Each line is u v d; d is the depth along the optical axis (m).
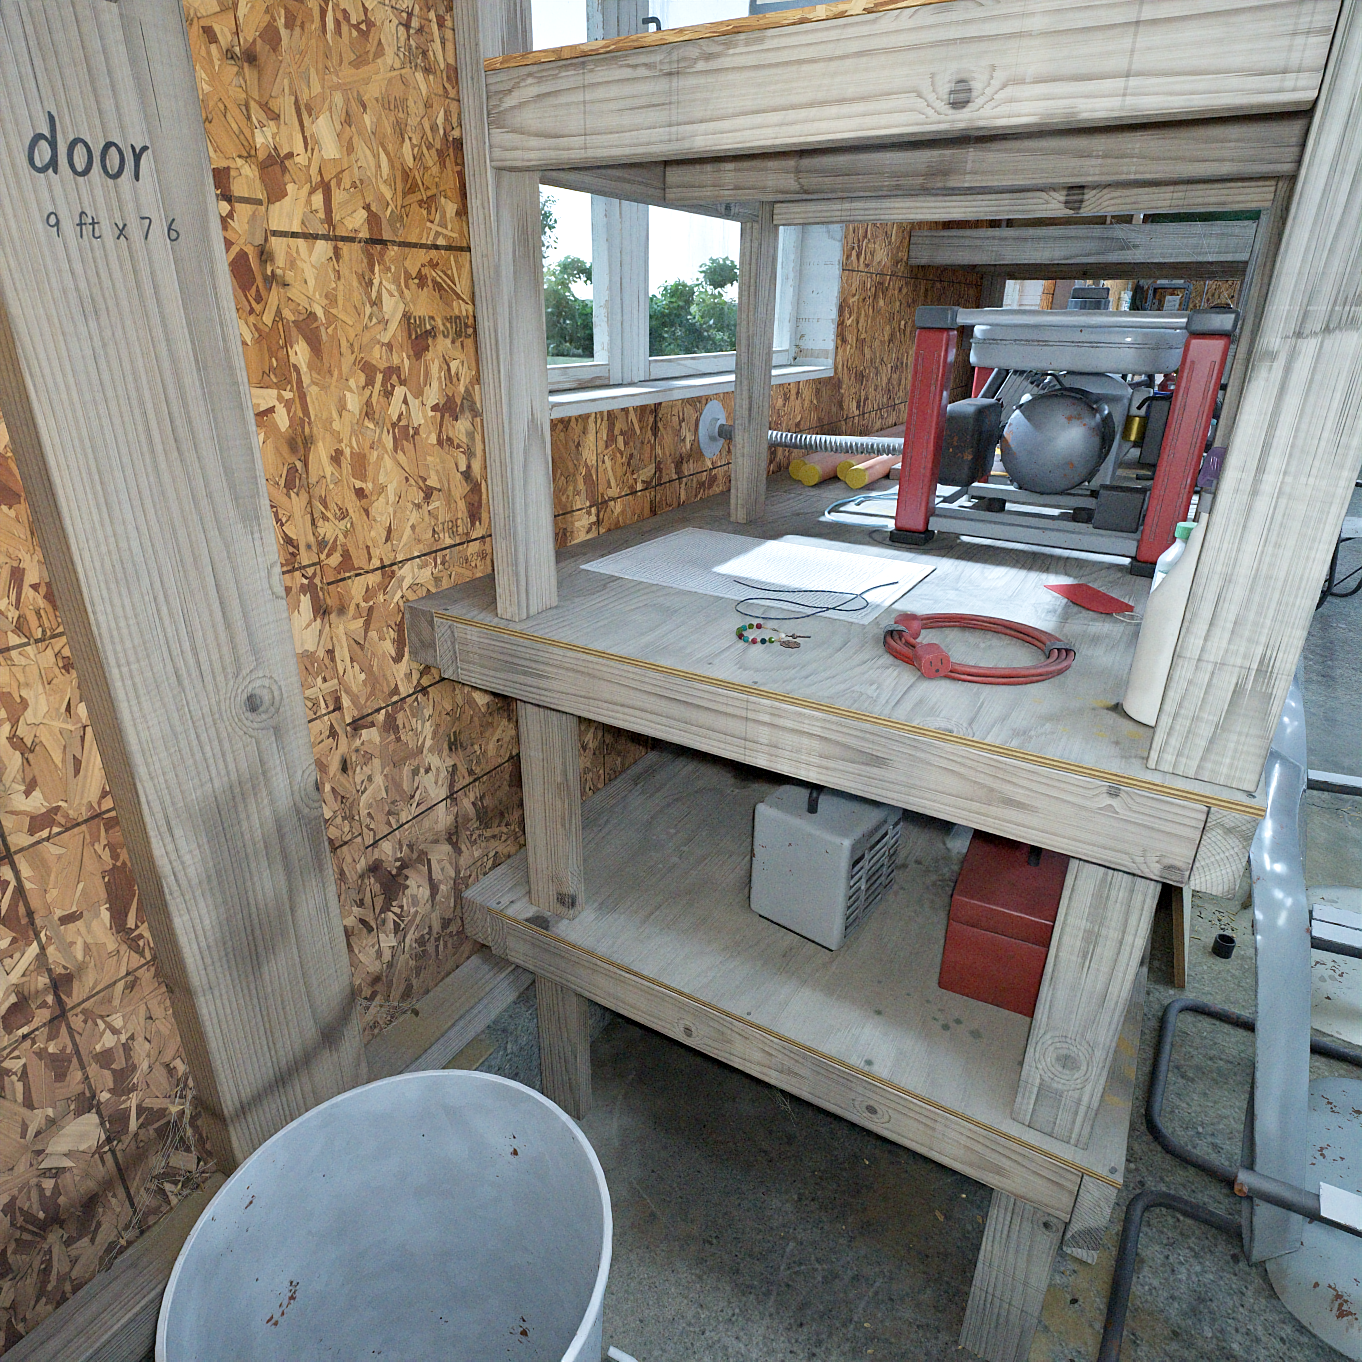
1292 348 0.649
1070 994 0.980
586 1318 0.770
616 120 0.855
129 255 0.783
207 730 0.948
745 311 1.558
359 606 1.169
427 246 1.141
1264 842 0.892
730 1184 1.489
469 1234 1.104
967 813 0.892
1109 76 0.650
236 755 0.986
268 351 0.981
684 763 1.917
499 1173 1.057
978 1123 1.082
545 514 1.156
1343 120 0.595
